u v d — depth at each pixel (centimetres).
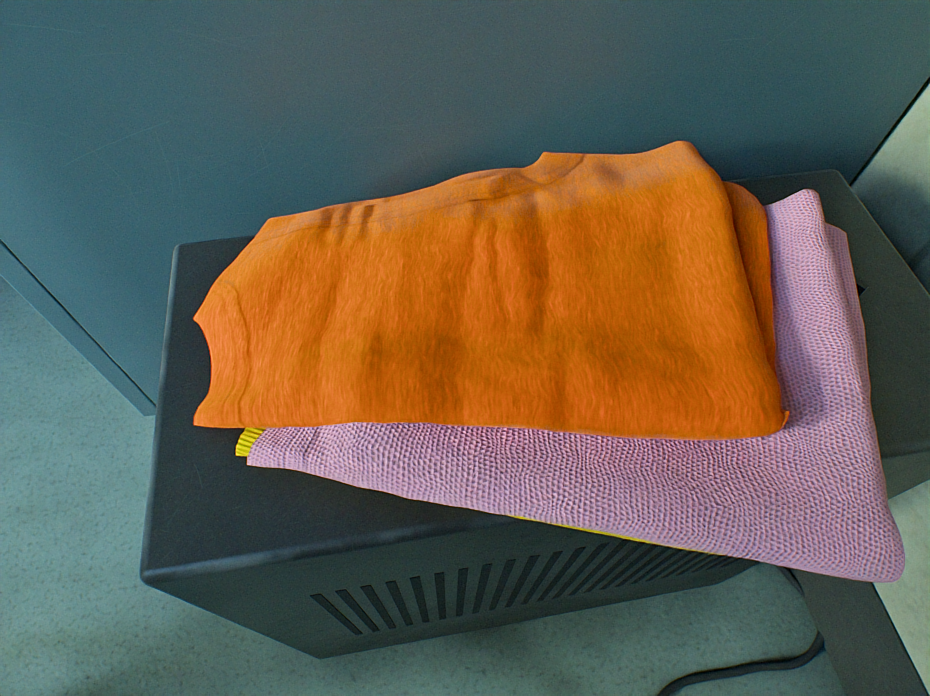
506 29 28.6
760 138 37.5
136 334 43.4
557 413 21.4
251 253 28.9
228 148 31.5
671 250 26.2
